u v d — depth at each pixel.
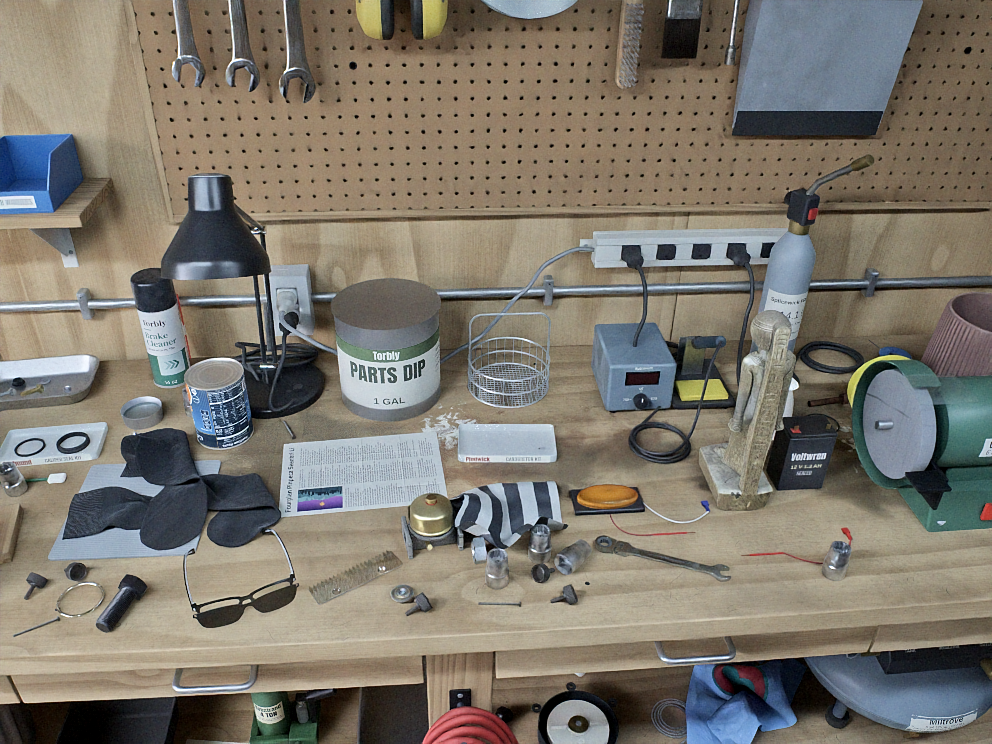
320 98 1.267
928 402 1.075
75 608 1.024
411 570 1.088
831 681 1.578
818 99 1.298
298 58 1.193
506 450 1.296
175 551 1.104
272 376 1.401
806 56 1.248
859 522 1.173
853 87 1.289
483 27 1.231
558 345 1.571
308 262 1.437
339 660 1.085
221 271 1.003
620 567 1.097
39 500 1.187
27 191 1.181
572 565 1.066
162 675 1.074
